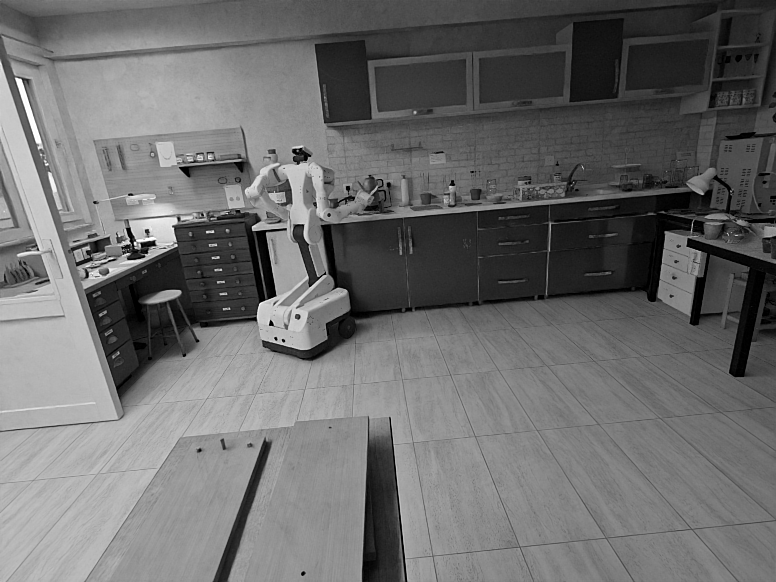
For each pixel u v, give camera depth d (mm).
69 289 2197
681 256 3151
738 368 2329
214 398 2605
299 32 3400
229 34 3382
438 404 2339
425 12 3396
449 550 1475
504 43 3580
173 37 3371
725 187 2827
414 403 2368
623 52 3353
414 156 3827
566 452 1893
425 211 3386
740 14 3389
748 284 2211
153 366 3122
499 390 2423
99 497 1867
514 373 2591
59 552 1604
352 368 2830
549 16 3467
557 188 3438
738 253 2053
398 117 3448
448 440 2039
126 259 3272
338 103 3376
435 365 2773
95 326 2324
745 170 2885
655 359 2610
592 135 3840
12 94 1911
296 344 2935
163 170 3751
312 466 709
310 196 3042
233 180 3805
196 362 3126
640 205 3461
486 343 3024
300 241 3101
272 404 2483
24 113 1969
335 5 3353
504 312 3564
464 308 3734
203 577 566
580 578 1342
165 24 3341
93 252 3571
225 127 3686
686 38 3342
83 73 3509
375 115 3416
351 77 3321
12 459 2185
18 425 2432
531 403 2274
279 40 3478
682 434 1942
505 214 3434
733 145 2970
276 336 3040
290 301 3150
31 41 3254
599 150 3884
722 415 2047
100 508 1804
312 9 3354
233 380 2808
